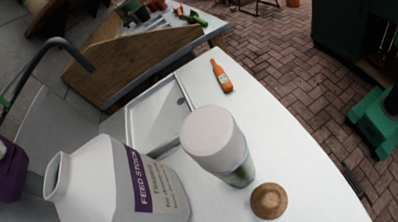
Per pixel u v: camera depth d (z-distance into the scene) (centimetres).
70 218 12.4
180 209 25.0
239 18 239.5
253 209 21.4
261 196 19.2
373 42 93.3
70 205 12.5
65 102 47.2
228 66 48.7
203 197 29.7
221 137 13.1
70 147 40.8
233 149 13.8
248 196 26.6
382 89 82.5
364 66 95.0
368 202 56.6
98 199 13.4
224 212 26.5
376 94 77.4
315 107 110.9
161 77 166.2
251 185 27.5
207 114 15.1
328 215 18.4
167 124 44.1
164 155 39.0
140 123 49.1
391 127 54.5
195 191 31.1
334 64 122.4
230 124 13.5
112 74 59.3
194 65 56.2
